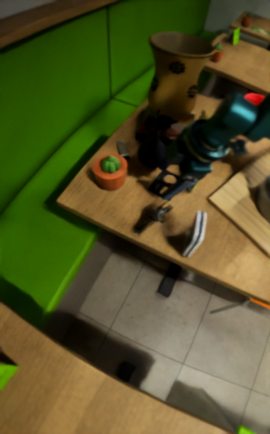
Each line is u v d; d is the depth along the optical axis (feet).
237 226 1.563
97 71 2.805
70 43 2.080
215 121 0.868
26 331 1.114
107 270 3.749
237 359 3.312
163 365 3.172
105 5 2.217
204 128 0.963
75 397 0.999
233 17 5.443
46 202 2.508
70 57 2.201
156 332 3.395
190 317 3.562
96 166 1.448
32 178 2.634
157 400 1.053
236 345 3.418
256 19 4.567
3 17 1.523
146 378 3.053
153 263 3.904
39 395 0.974
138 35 3.170
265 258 1.508
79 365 1.080
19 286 2.046
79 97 2.780
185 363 3.219
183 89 1.432
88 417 0.962
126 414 0.994
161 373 3.112
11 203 2.443
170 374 3.119
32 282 2.087
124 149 1.764
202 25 5.701
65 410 0.962
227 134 0.909
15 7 1.563
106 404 1.005
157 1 3.088
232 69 2.810
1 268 2.093
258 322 3.628
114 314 3.442
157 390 2.986
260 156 1.900
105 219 1.494
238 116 0.793
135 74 3.849
